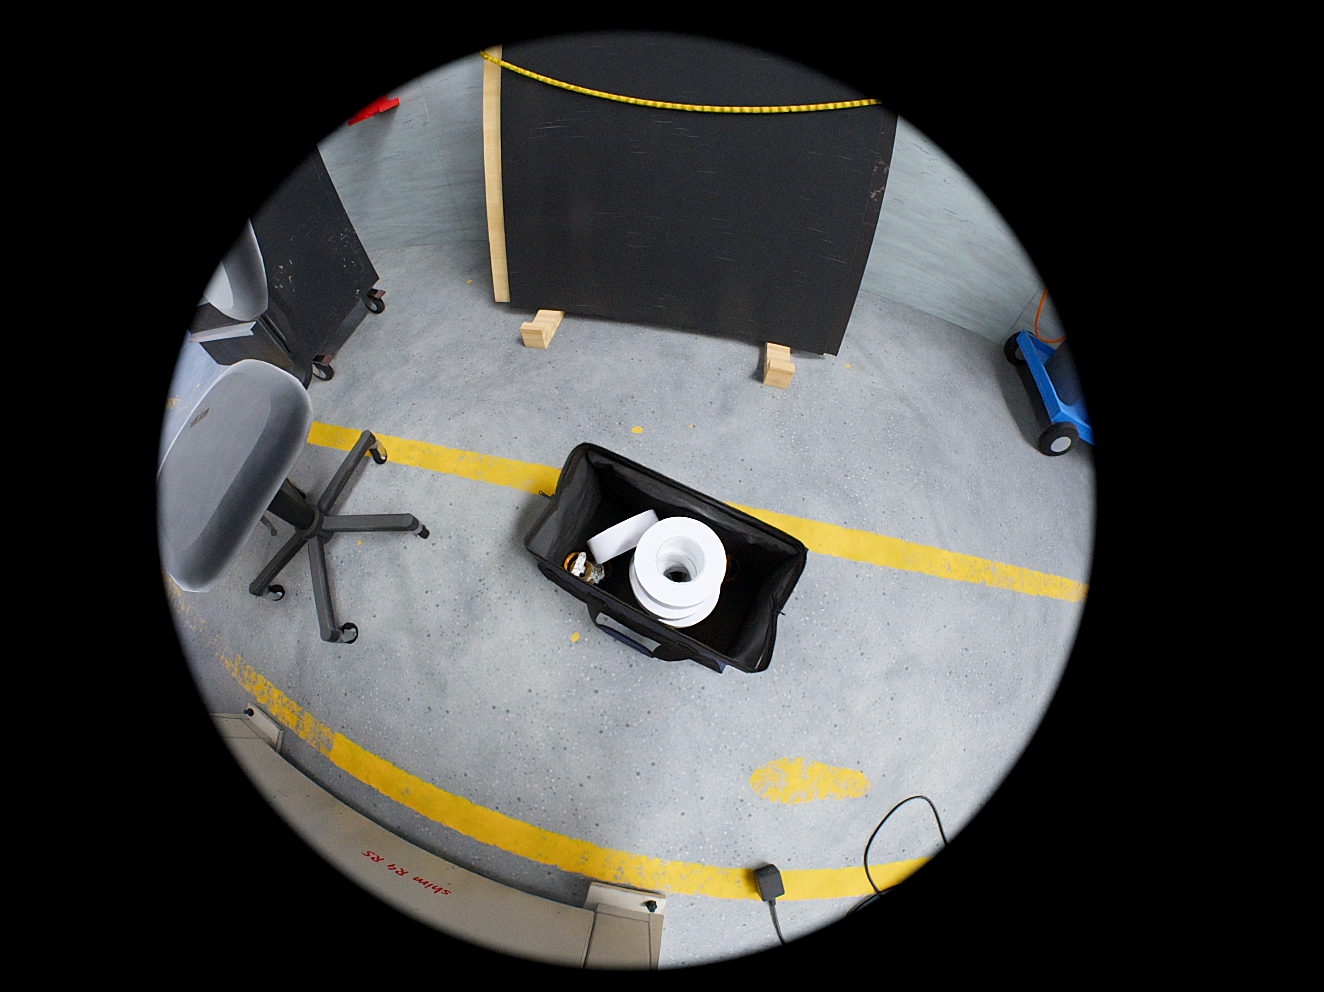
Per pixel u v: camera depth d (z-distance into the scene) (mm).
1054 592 720
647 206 875
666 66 591
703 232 893
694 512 663
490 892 449
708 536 633
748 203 811
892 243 1040
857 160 646
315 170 699
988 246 852
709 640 749
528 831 592
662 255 962
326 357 1044
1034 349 904
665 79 619
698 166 773
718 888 527
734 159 739
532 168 845
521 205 927
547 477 927
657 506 761
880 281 1194
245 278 307
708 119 679
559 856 569
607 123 730
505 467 943
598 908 481
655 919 466
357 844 424
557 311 1148
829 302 930
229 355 969
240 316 385
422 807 603
